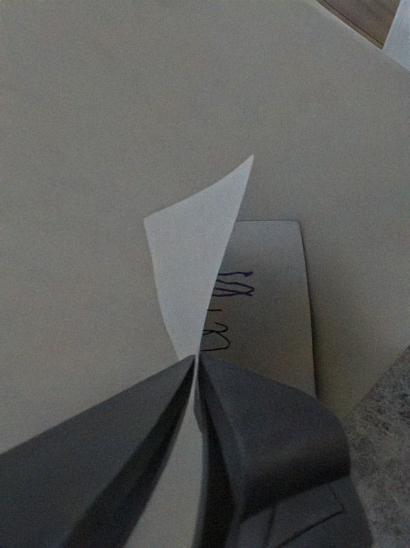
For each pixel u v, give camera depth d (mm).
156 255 184
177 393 85
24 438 262
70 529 50
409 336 204
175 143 193
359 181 183
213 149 190
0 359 247
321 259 199
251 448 59
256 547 53
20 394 253
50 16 184
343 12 1010
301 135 181
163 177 200
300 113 178
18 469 63
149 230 188
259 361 211
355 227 191
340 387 222
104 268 223
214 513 81
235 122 184
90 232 217
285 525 56
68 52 188
